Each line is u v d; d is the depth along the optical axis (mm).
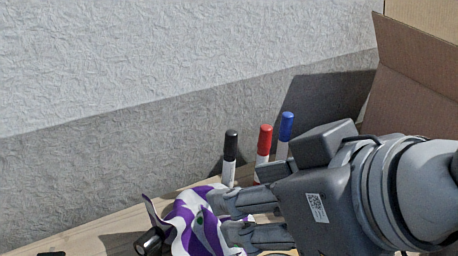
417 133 735
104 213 695
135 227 641
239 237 339
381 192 223
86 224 639
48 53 523
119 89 602
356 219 238
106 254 595
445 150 219
